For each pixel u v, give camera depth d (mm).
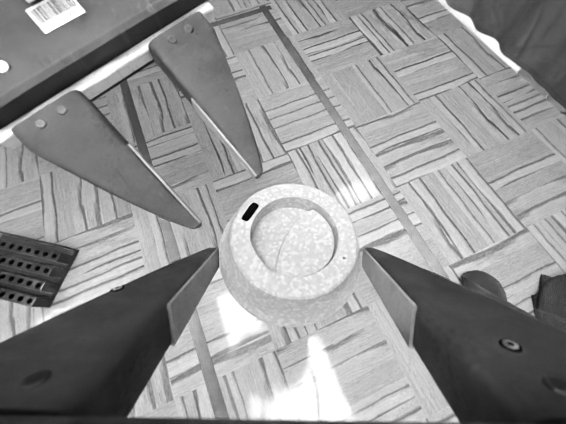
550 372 53
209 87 147
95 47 129
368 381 324
